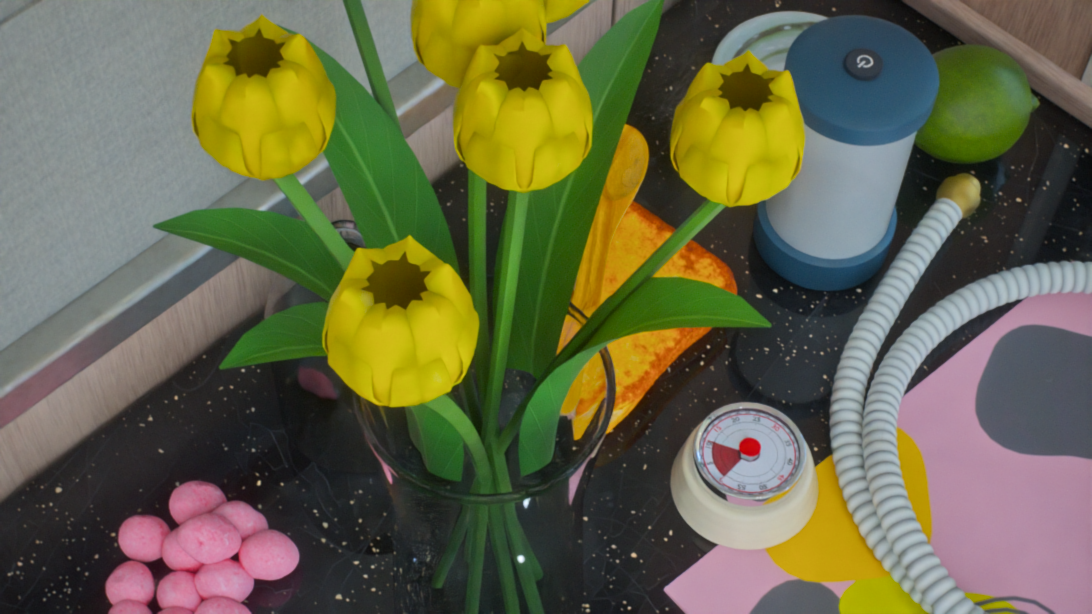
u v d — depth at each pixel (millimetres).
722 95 484
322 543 789
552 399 582
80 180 673
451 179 913
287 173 449
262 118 432
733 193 466
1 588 773
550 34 915
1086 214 908
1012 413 834
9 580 776
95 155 670
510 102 430
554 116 434
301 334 511
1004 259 890
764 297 873
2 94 613
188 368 842
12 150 634
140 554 767
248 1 681
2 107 617
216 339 857
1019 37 1162
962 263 888
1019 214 907
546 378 554
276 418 827
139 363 819
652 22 566
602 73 570
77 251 699
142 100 671
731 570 783
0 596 771
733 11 987
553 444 626
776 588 778
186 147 710
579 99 441
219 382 838
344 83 563
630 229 862
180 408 829
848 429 808
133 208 708
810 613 772
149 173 702
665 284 528
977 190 896
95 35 629
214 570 753
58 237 684
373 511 799
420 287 432
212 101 434
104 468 809
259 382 838
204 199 741
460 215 899
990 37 957
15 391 696
